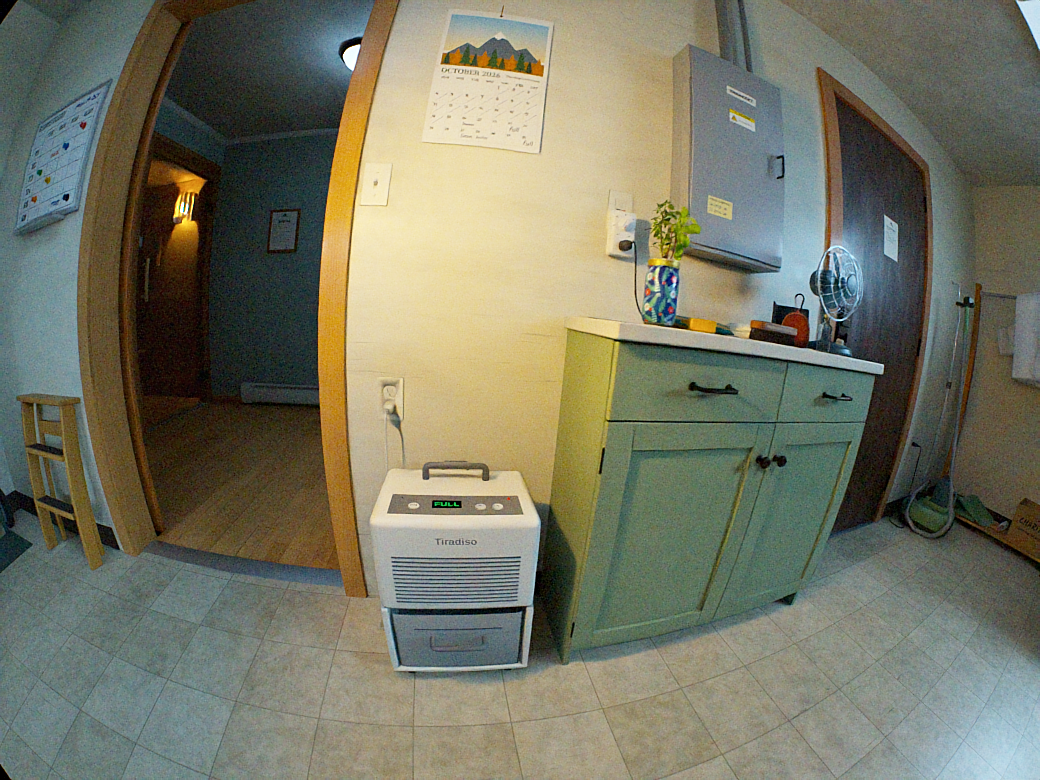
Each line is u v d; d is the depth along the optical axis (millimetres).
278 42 1148
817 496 920
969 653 558
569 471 909
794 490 883
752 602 957
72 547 633
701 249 902
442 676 785
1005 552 999
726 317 1070
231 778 327
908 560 1201
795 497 891
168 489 1260
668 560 828
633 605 842
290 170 2388
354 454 927
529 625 770
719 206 875
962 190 1316
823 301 914
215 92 1395
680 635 978
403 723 625
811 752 497
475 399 965
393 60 701
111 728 232
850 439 892
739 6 787
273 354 2719
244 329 2606
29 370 534
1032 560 819
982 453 1489
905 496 1691
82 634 390
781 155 856
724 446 771
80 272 560
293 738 495
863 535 1480
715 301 1050
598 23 772
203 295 2375
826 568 1254
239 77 1339
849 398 796
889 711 519
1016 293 1169
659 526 793
